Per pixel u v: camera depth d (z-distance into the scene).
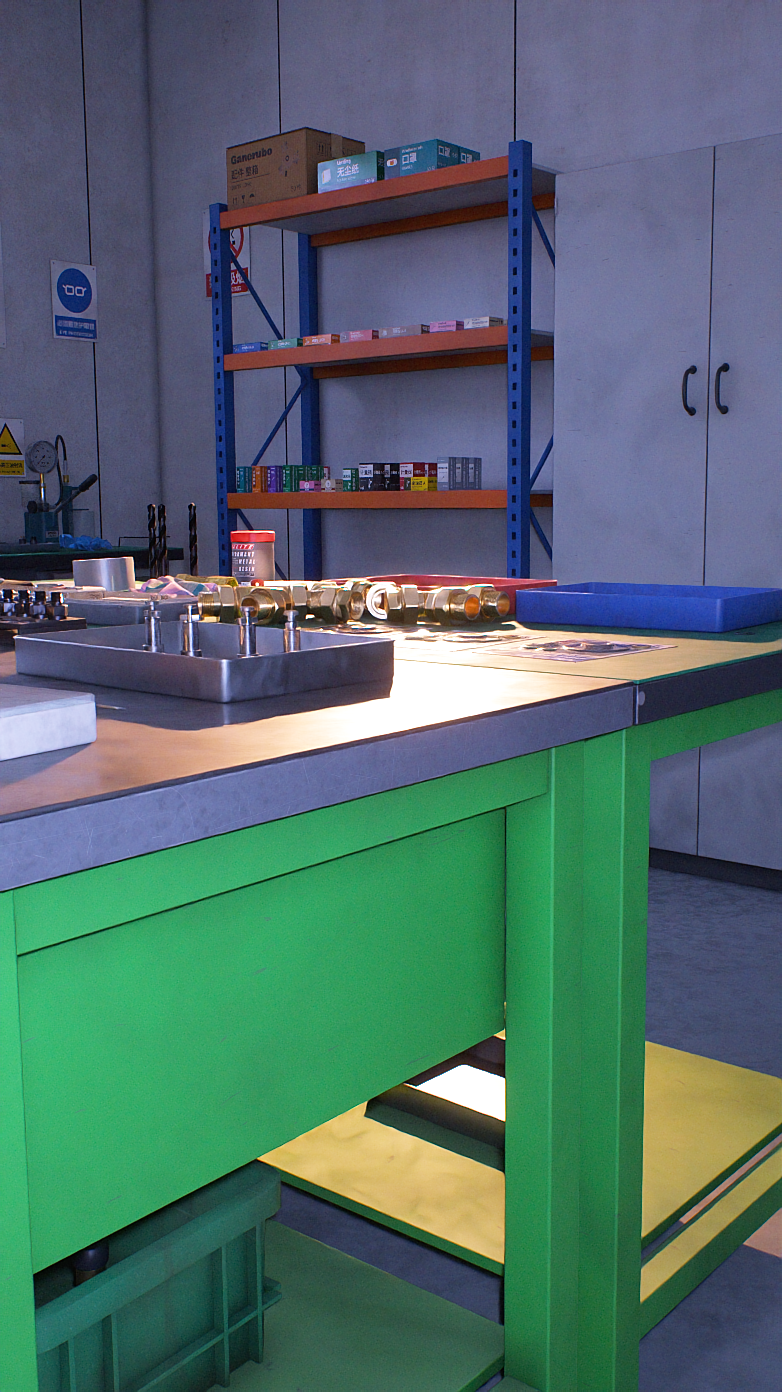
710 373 3.325
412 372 4.475
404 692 1.122
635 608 1.634
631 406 3.473
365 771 0.915
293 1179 1.604
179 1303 1.173
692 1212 1.887
